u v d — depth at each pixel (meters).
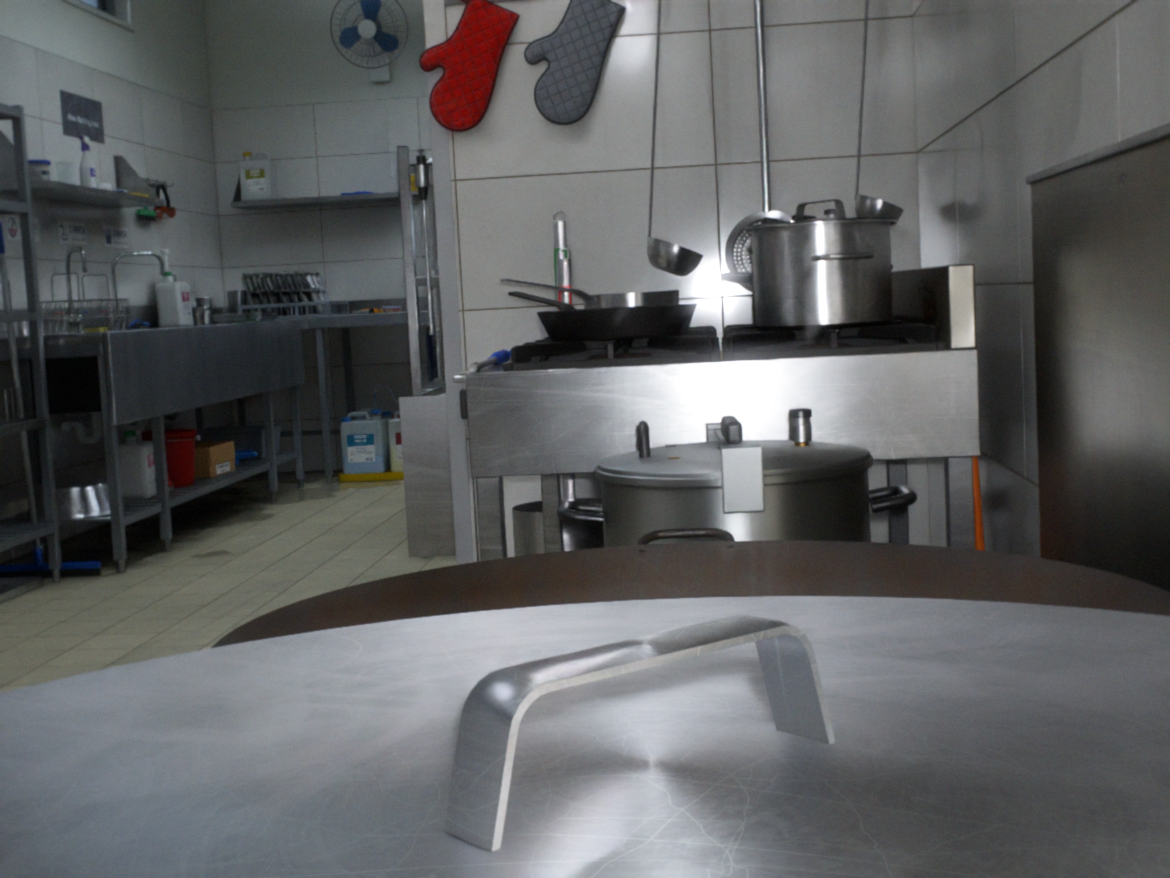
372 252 8.845
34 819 0.382
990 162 2.562
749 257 3.484
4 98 6.264
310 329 8.918
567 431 2.387
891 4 3.445
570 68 3.473
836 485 1.852
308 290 8.491
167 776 0.406
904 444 2.344
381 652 0.556
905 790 0.340
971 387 2.327
